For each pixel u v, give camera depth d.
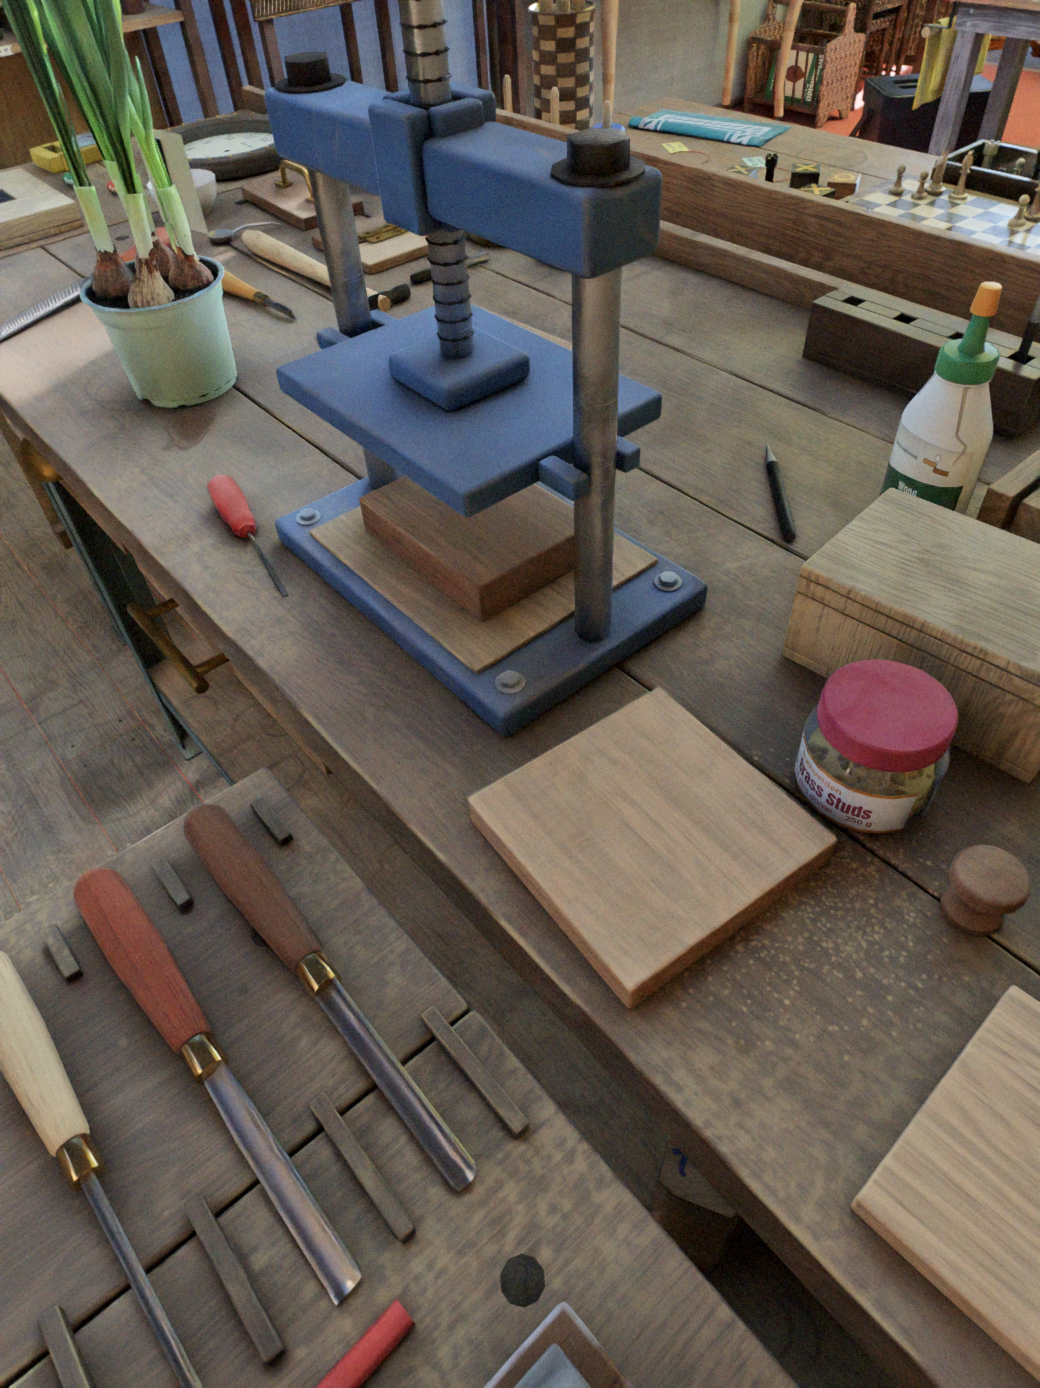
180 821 0.511
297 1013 0.429
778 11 3.960
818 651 0.526
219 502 0.664
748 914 0.419
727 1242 0.809
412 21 0.392
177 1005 0.414
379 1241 0.361
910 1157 0.341
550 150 0.386
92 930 0.447
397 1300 0.342
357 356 0.546
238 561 0.644
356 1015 0.417
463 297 0.480
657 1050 0.388
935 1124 0.349
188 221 0.759
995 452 0.690
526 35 3.258
